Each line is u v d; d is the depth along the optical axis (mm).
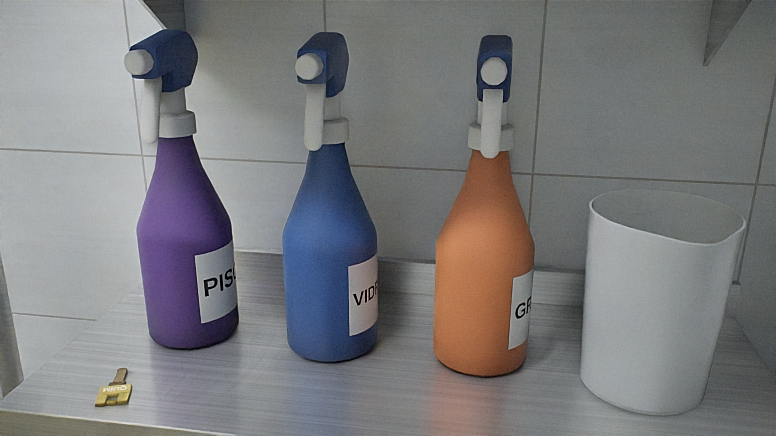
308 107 504
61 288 784
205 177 579
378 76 645
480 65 472
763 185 622
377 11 626
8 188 752
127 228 744
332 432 488
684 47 594
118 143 712
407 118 654
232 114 681
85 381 548
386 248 702
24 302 799
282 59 655
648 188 639
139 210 734
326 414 508
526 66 621
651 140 624
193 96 682
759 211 630
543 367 570
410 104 649
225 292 596
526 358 584
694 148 621
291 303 569
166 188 559
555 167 647
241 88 671
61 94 704
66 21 677
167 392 534
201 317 584
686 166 627
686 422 501
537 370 566
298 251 545
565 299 676
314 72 478
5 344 716
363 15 629
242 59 661
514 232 524
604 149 634
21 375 738
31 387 539
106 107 701
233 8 646
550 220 665
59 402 521
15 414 512
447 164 663
